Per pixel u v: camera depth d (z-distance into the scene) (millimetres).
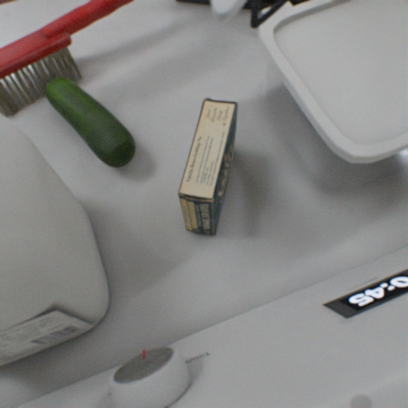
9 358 340
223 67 504
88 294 319
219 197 363
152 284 393
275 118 470
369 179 434
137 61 512
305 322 301
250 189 433
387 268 350
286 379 233
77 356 368
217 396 242
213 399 240
